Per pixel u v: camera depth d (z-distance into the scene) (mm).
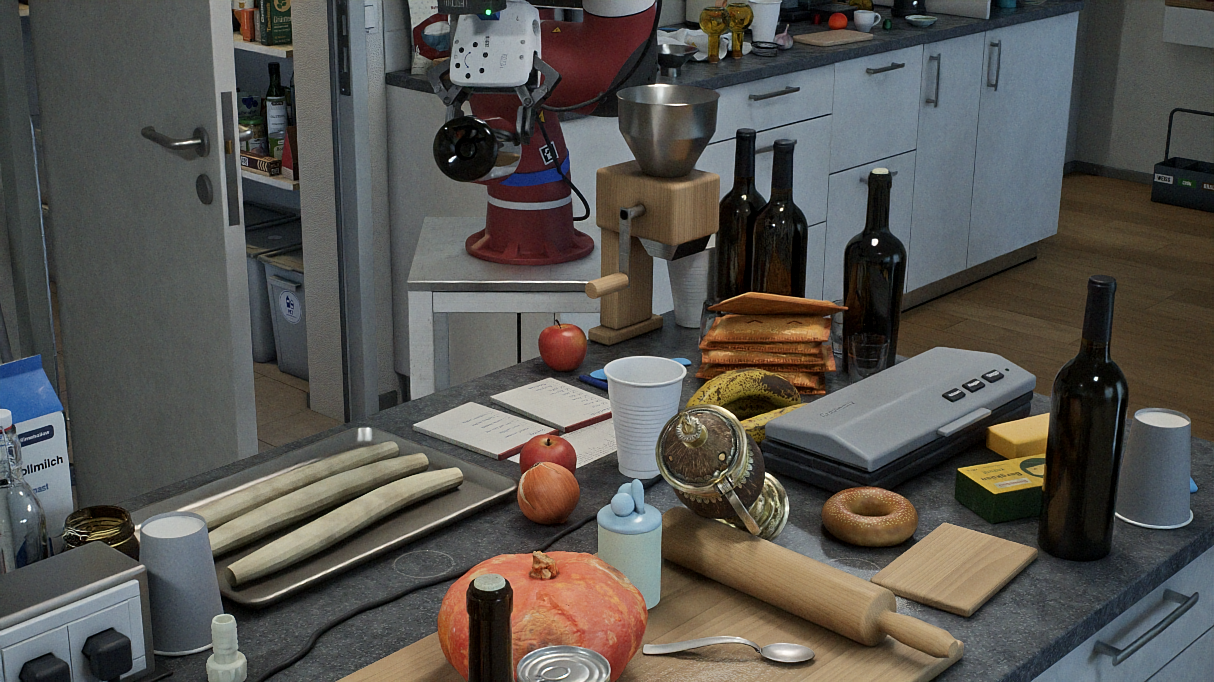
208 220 3064
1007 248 5788
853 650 1600
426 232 2919
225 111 2960
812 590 1620
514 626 1461
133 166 3289
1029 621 1694
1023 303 5622
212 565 1630
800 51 4767
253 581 1754
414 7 4338
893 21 5291
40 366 1702
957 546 1822
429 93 4315
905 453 1967
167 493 1959
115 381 3591
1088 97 7244
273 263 4791
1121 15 7060
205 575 1618
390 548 1816
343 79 4289
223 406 3170
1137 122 7123
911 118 5159
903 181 5206
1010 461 1973
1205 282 5860
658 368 2038
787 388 2158
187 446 3346
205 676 1580
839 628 1604
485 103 2675
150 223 3277
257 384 4855
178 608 1606
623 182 2361
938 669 1588
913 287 5392
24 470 1677
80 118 3460
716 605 1681
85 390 3748
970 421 2036
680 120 2281
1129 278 5896
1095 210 6747
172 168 3145
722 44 4645
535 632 1459
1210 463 2070
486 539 1855
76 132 3492
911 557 1797
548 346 2317
